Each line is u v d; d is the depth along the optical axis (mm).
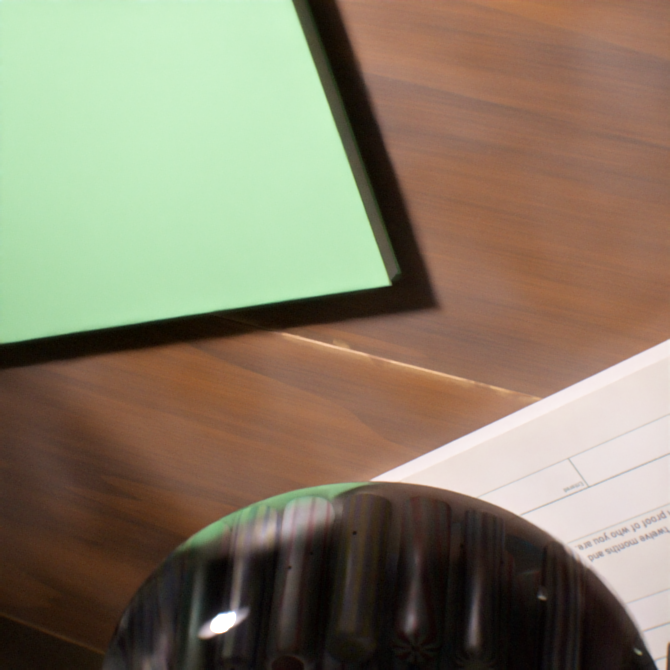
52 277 457
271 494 482
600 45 345
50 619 582
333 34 376
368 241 395
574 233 377
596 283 383
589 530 415
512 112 366
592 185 367
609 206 368
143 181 418
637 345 388
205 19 378
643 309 381
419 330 417
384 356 428
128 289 445
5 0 404
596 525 413
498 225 386
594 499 408
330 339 434
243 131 393
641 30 338
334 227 398
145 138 409
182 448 489
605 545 415
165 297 440
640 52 341
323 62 379
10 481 542
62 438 514
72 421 506
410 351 423
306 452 464
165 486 503
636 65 344
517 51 356
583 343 395
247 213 408
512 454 412
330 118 379
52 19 400
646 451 391
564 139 363
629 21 338
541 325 398
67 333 468
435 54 366
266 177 398
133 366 477
